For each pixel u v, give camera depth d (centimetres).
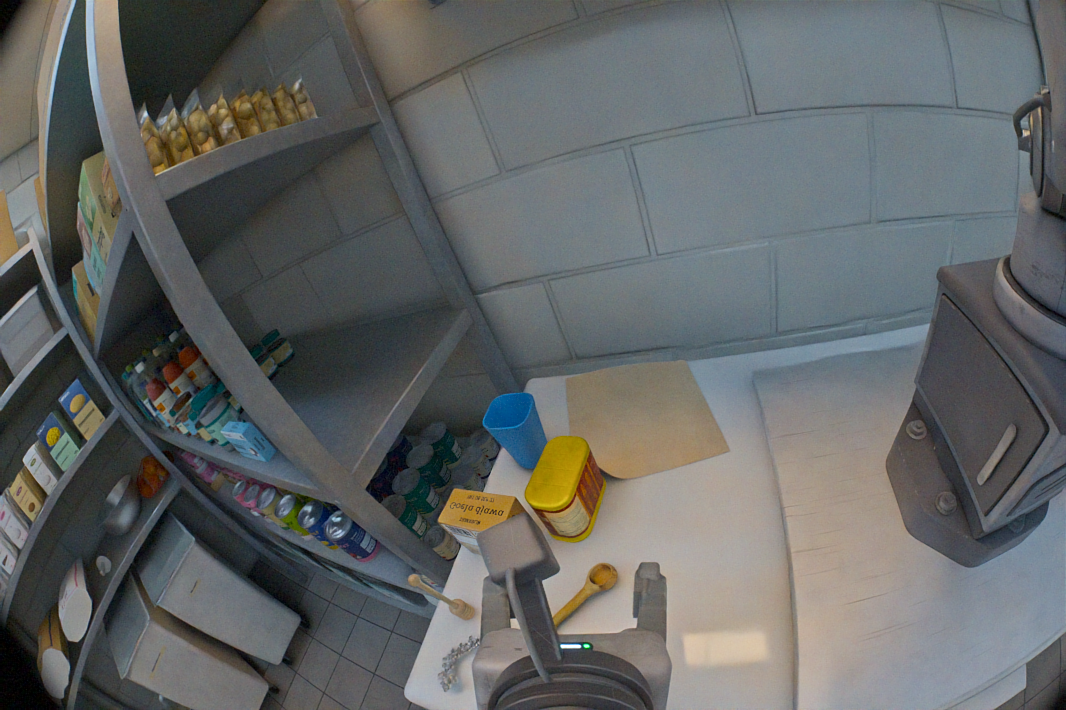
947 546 18.2
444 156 58.9
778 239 54.9
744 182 51.1
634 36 42.2
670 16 39.2
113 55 10.8
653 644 12.9
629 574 34.3
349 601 118.9
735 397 49.7
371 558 71.4
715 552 33.0
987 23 17.2
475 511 37.5
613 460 48.0
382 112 51.2
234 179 32.5
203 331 25.4
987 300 16.7
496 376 78.8
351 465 41.2
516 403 51.3
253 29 45.9
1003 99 23.9
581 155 54.9
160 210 20.8
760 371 49.4
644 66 44.6
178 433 71.9
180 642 51.2
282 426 32.4
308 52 49.6
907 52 29.7
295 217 72.8
